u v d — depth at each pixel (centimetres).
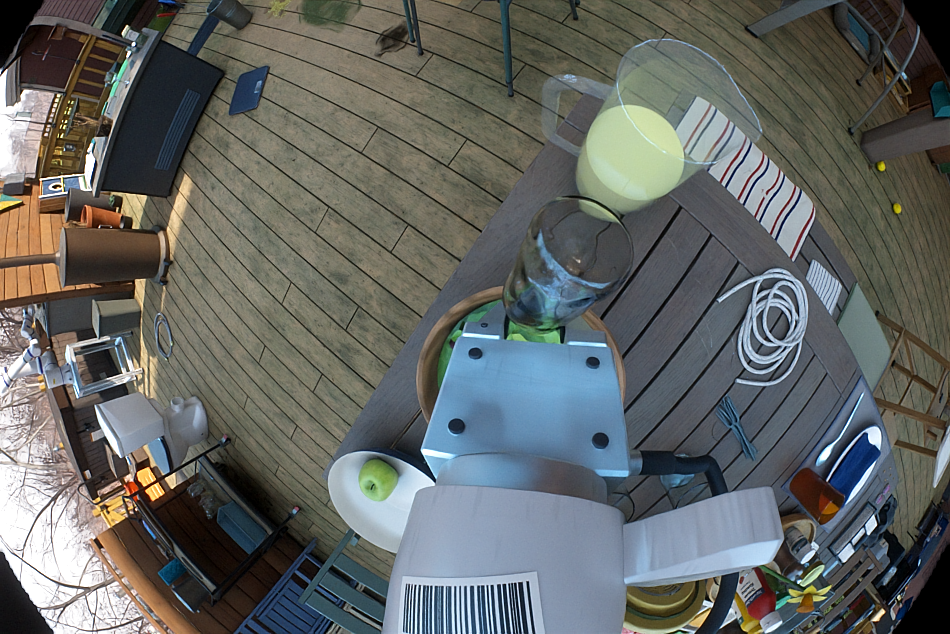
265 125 128.8
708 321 38.3
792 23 64.3
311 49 117.9
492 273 43.6
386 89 114.4
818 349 33.9
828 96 69.0
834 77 64.1
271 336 144.0
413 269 123.6
